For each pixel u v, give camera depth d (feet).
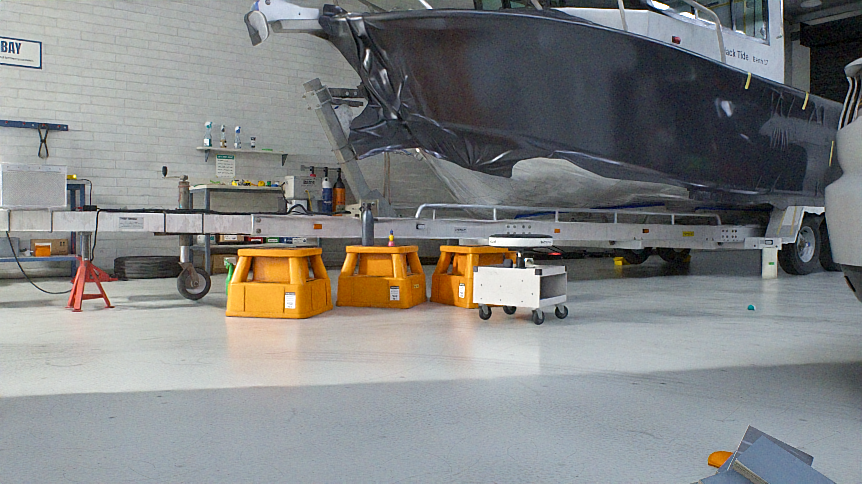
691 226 22.340
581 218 22.126
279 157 26.206
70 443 5.657
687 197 21.945
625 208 21.640
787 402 7.044
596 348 10.030
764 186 22.210
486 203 19.838
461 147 18.586
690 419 6.434
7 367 8.537
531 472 5.065
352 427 6.152
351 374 8.273
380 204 18.069
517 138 18.260
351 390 7.494
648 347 10.121
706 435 5.951
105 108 22.626
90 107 22.363
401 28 16.661
